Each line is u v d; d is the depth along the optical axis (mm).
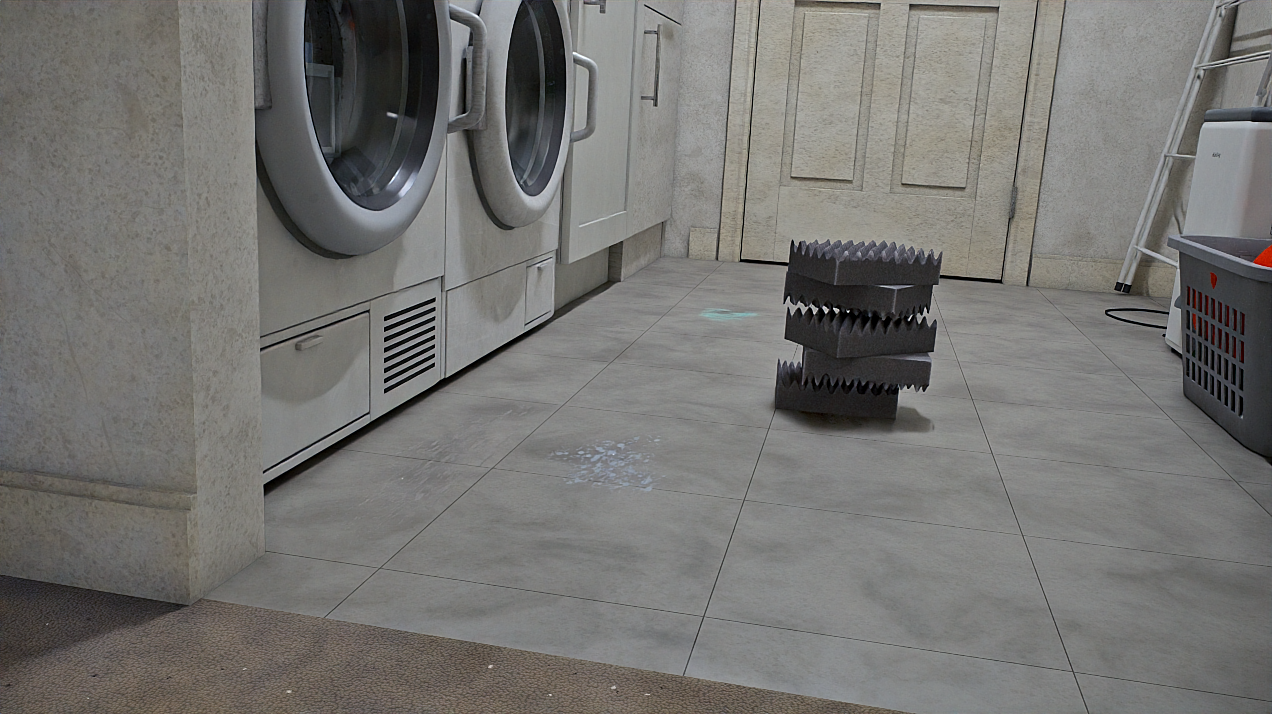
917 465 1378
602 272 2699
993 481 1330
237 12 876
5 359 902
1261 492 1345
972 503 1247
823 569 1037
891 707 796
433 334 1558
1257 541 1176
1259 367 1481
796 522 1156
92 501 894
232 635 848
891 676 841
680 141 3257
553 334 2066
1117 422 1644
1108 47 2949
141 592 902
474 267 1691
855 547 1096
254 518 979
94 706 741
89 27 822
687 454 1371
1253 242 1873
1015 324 2458
